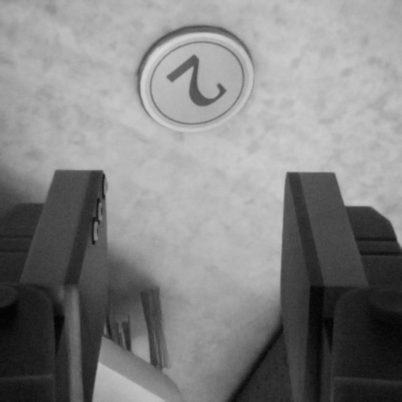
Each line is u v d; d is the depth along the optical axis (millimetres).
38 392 89
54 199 140
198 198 244
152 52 217
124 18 213
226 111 228
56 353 113
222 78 223
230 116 229
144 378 229
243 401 278
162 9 213
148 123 229
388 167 250
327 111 236
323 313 120
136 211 243
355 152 245
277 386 265
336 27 224
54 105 222
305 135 239
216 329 271
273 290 266
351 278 121
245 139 237
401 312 109
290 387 260
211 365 278
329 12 221
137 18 213
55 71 217
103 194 149
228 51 219
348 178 249
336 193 143
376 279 129
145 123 229
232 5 216
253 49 223
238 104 228
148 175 237
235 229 252
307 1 219
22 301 113
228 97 226
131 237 247
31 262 123
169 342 270
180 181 240
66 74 218
